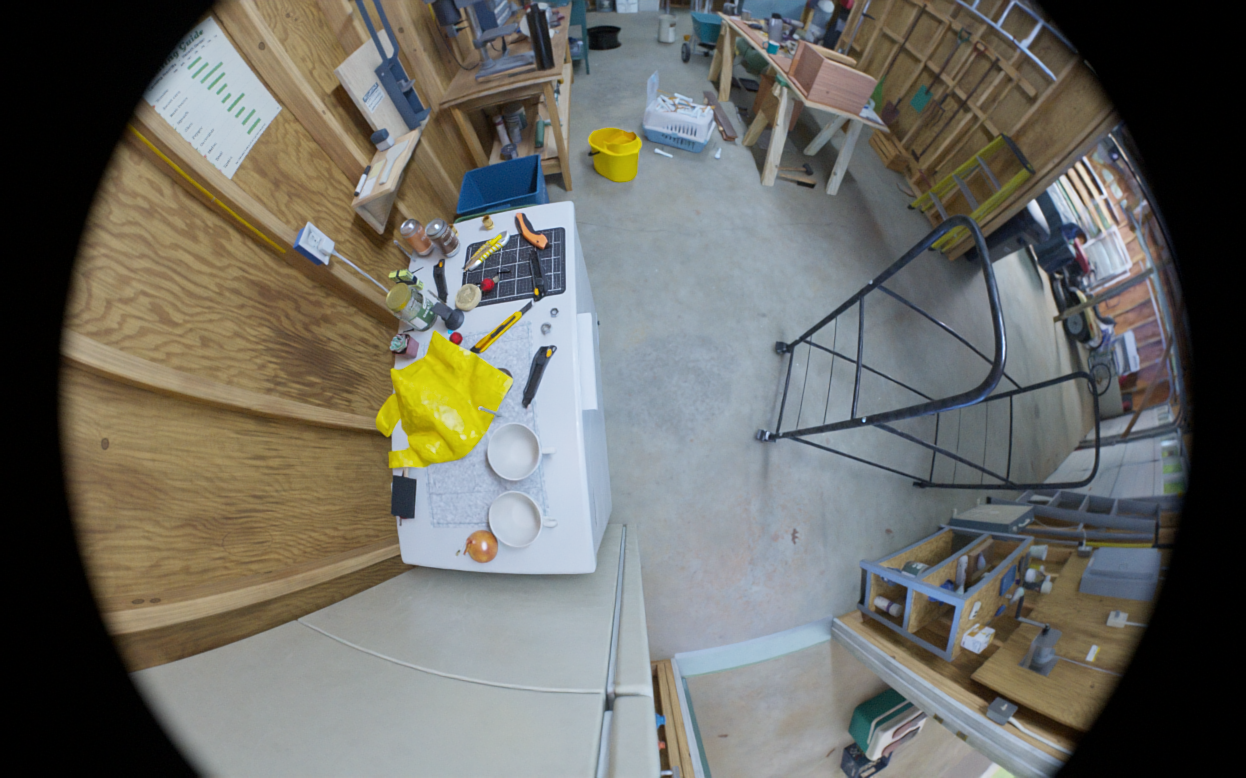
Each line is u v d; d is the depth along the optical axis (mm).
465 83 989
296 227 498
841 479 1504
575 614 556
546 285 769
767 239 1757
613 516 1498
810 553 1439
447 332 769
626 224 1777
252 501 374
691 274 1711
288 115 308
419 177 1090
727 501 1502
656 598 1421
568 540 679
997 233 1282
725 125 1879
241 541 311
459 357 728
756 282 1702
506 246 809
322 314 660
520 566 668
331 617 372
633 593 650
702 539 1471
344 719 149
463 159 1452
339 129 478
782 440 1548
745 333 1648
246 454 380
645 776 163
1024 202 769
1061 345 1652
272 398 430
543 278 773
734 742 1207
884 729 849
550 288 781
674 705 969
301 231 458
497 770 157
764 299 1683
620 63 2205
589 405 751
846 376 1602
